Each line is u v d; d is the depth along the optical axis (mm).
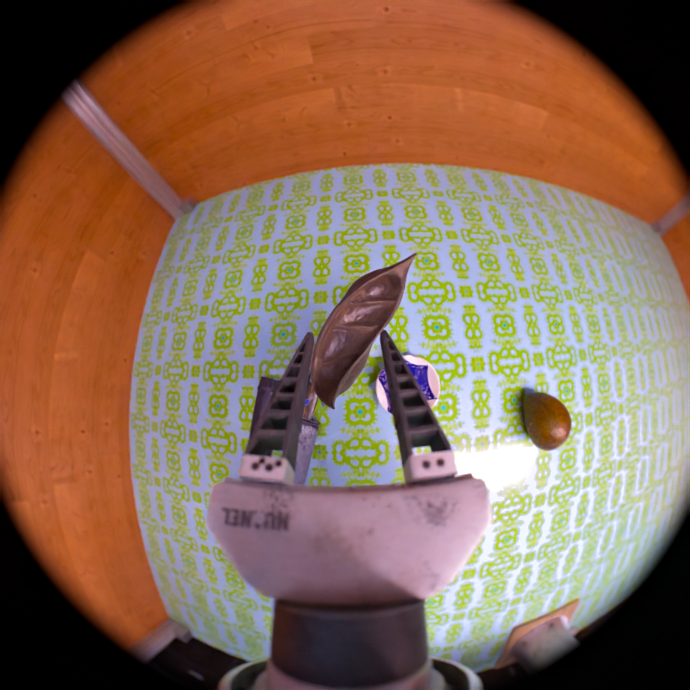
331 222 429
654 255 304
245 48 162
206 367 385
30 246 128
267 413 130
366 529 75
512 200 400
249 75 220
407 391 142
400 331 357
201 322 411
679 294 252
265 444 126
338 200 445
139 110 199
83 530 164
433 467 98
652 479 176
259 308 399
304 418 329
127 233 368
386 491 90
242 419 352
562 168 343
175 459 347
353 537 72
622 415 250
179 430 361
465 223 395
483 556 241
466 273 368
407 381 156
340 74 243
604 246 342
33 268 145
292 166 466
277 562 63
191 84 199
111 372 348
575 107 169
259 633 222
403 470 115
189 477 335
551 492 251
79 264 252
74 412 238
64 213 185
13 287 108
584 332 308
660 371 238
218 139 350
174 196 467
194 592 258
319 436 332
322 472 318
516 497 263
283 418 133
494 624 177
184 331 413
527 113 244
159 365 403
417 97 283
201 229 488
